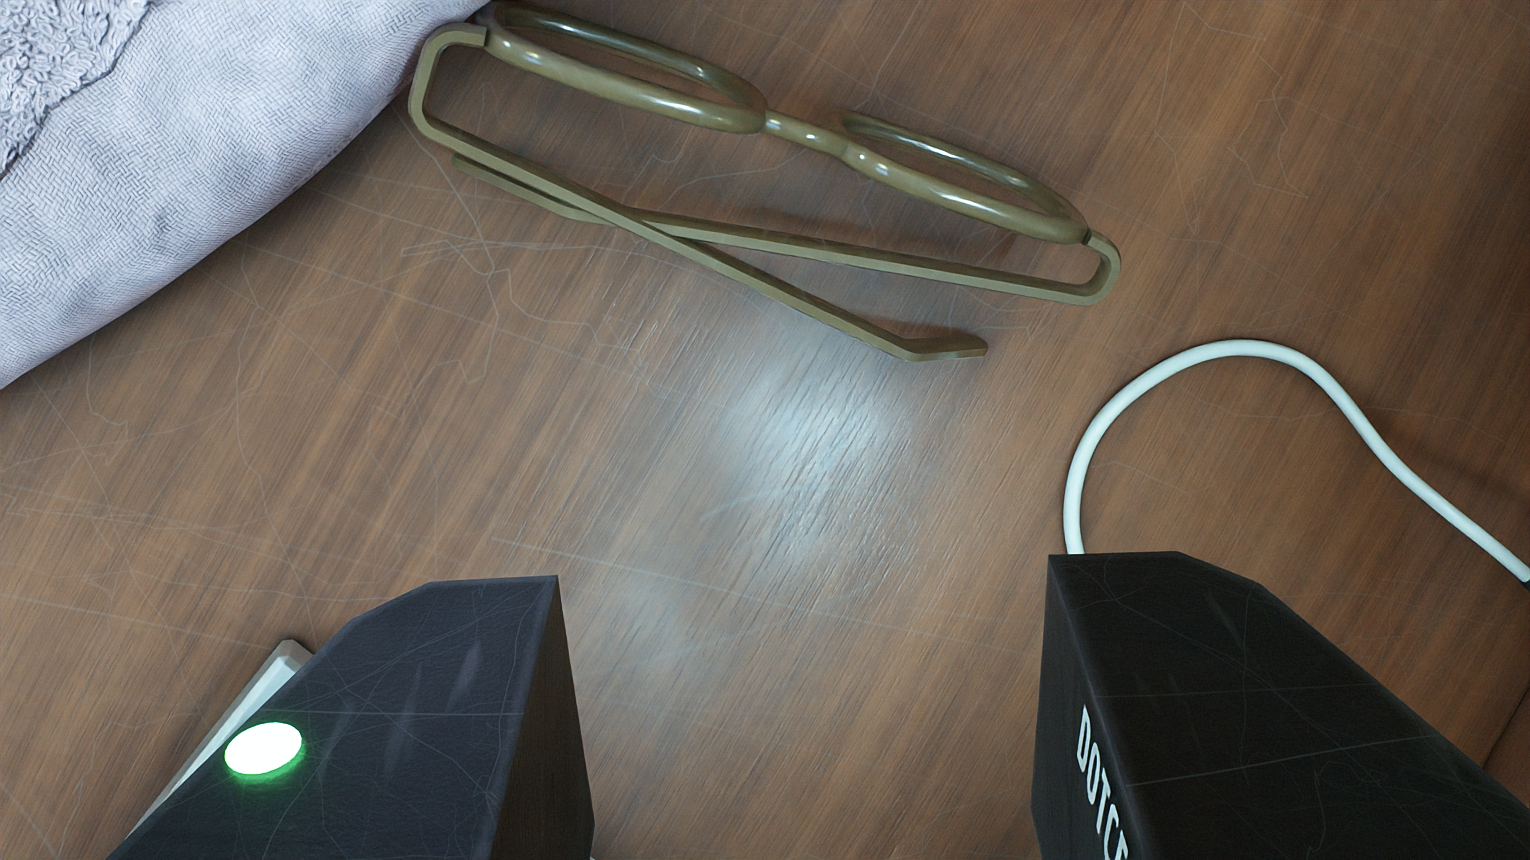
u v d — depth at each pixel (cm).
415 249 25.1
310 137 22.0
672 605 27.5
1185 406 29.8
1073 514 29.1
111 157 20.4
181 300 24.1
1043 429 29.0
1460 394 31.9
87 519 24.2
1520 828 7.0
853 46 26.5
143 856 7.4
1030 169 27.9
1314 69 29.3
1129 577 9.6
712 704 28.1
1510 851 6.9
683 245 23.8
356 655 9.2
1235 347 29.5
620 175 25.8
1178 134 28.7
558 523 26.6
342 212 24.6
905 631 28.9
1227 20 28.5
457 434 25.8
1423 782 7.5
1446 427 31.9
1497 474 32.7
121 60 20.0
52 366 23.6
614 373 26.4
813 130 23.1
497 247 25.4
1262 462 30.6
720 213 26.4
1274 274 29.9
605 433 26.6
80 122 20.0
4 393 23.5
